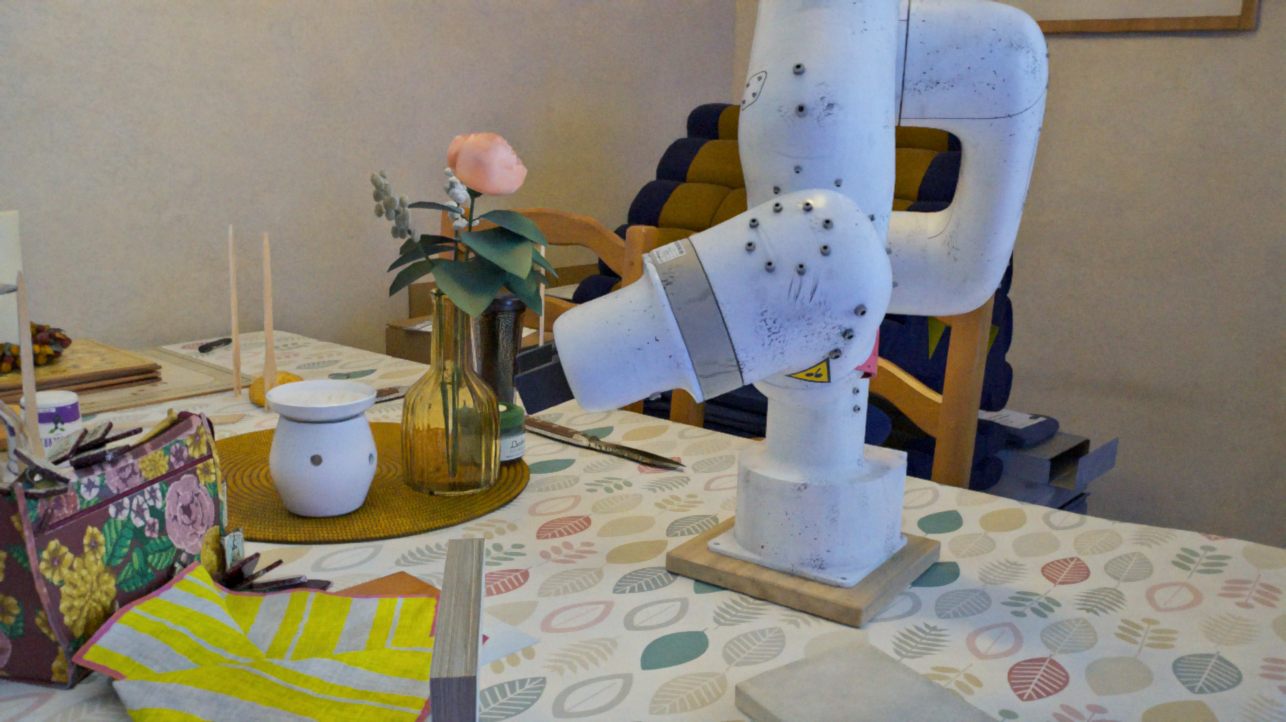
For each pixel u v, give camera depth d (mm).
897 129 1708
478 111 2165
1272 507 2128
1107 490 2326
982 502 1110
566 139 2364
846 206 520
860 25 573
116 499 757
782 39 572
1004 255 800
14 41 1513
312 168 1902
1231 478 2168
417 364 1624
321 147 1909
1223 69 2078
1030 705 723
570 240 1567
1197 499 2214
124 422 1284
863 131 550
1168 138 2155
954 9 678
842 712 670
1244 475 2152
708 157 1859
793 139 546
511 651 770
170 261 1734
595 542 975
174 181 1718
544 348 559
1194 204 2142
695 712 700
